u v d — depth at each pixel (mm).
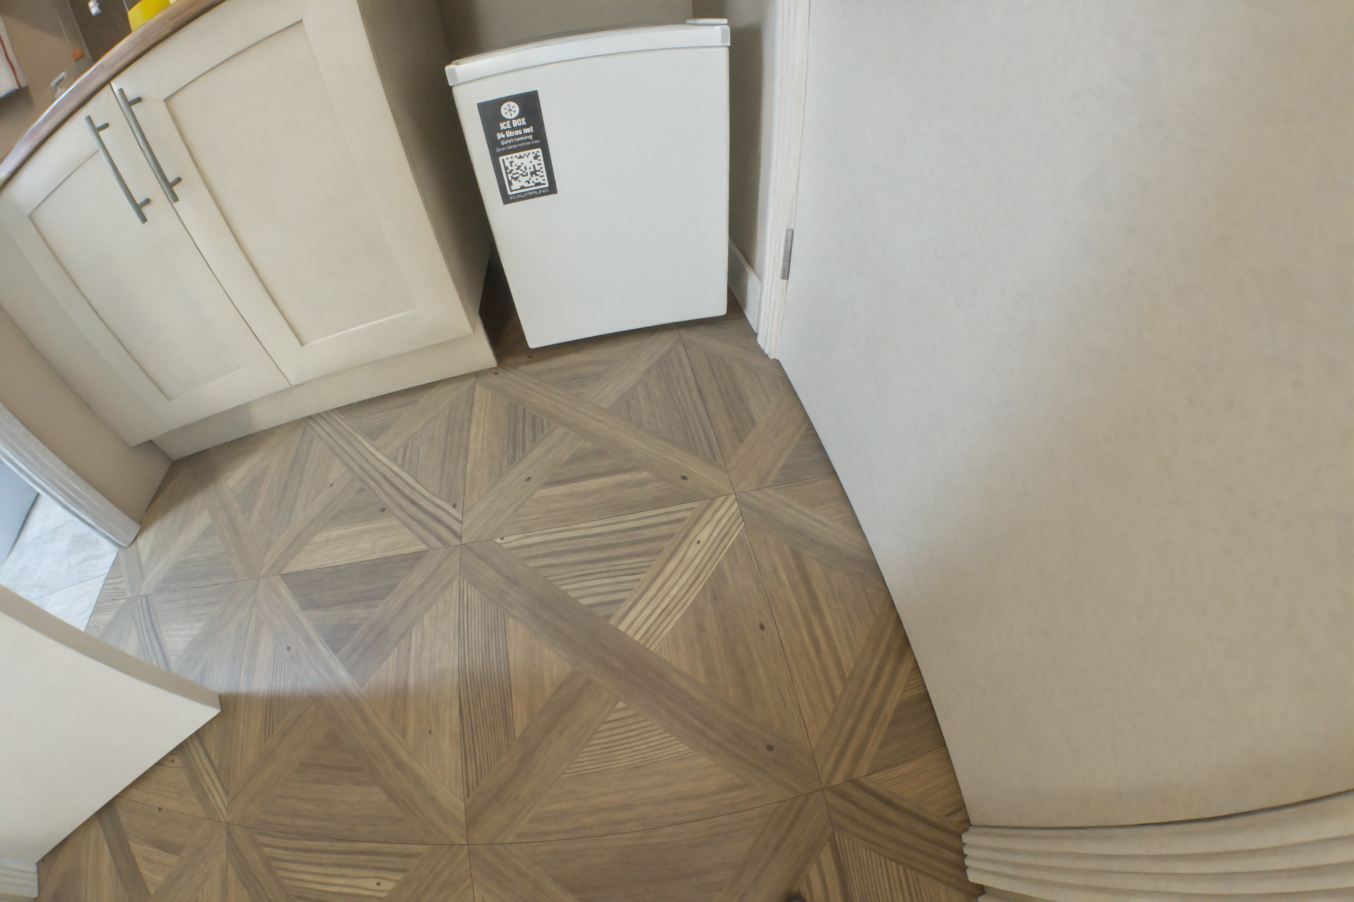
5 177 251
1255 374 131
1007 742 388
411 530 791
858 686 586
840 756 534
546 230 798
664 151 714
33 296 445
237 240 589
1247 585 145
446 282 777
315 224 624
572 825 509
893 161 418
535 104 610
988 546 416
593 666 636
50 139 277
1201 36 82
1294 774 88
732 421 880
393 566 750
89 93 266
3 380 443
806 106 550
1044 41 185
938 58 290
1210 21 71
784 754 545
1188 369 177
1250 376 134
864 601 657
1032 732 350
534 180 716
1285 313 104
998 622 407
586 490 813
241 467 934
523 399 960
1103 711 262
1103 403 253
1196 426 178
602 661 640
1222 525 164
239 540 804
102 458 745
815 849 467
